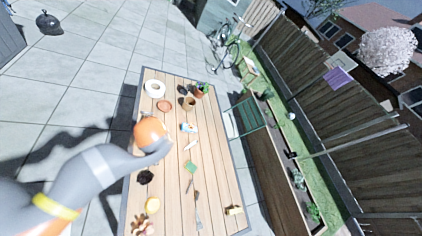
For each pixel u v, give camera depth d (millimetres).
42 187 910
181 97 1173
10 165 880
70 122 1211
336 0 9182
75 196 292
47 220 250
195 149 967
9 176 853
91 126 1288
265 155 2007
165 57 2501
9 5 1356
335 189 3126
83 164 319
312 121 3940
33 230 234
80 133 1208
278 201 1712
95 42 1853
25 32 1411
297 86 4497
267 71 5397
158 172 758
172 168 812
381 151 2668
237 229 804
